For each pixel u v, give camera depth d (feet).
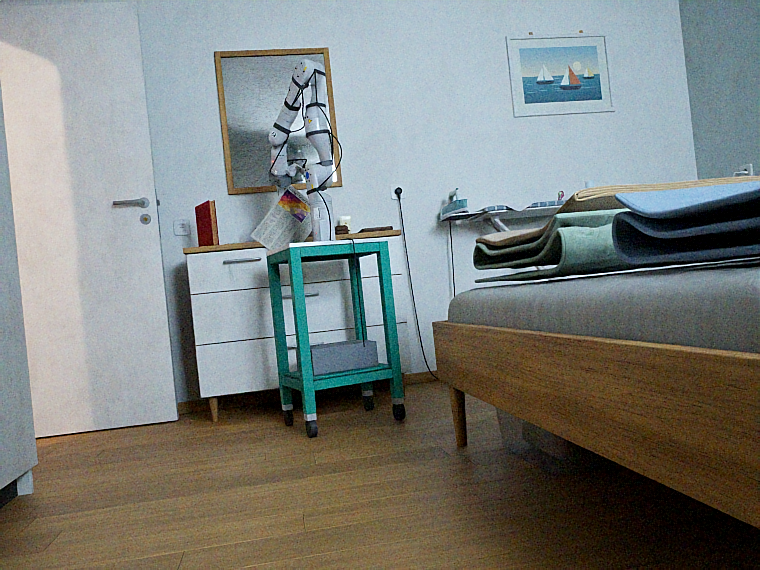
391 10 11.342
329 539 4.379
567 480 5.112
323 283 9.590
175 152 10.660
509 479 5.290
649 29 12.175
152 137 10.605
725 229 2.784
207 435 8.479
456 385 5.961
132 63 9.820
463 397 6.532
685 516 4.146
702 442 2.506
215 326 9.311
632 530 4.016
